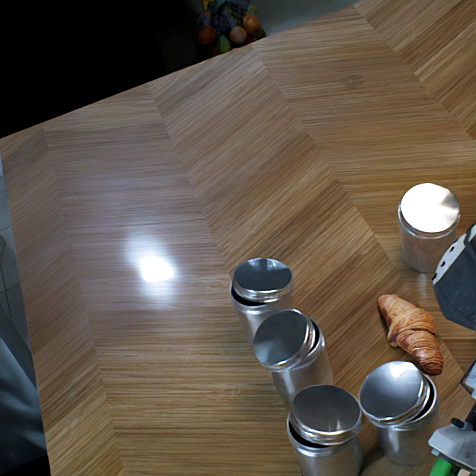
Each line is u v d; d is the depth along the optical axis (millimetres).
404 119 1602
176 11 3822
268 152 1628
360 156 1558
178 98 1825
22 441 2065
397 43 1777
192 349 1335
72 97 2929
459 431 907
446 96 1620
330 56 1801
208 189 1594
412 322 1216
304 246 1434
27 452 2095
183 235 1522
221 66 1872
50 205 1672
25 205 1691
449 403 1164
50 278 1526
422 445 1081
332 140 1608
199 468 1185
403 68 1712
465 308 833
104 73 2914
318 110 1682
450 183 1456
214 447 1202
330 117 1658
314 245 1430
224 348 1322
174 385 1295
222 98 1787
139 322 1401
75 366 1368
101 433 1265
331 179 1534
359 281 1352
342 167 1549
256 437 1198
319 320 1316
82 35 2805
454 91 1625
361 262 1379
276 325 1182
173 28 3724
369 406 1068
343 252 1403
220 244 1484
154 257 1500
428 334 1208
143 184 1650
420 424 1050
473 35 1734
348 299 1332
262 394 1246
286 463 1158
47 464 2136
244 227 1500
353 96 1687
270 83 1784
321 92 1721
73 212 1640
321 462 1066
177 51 3585
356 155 1563
